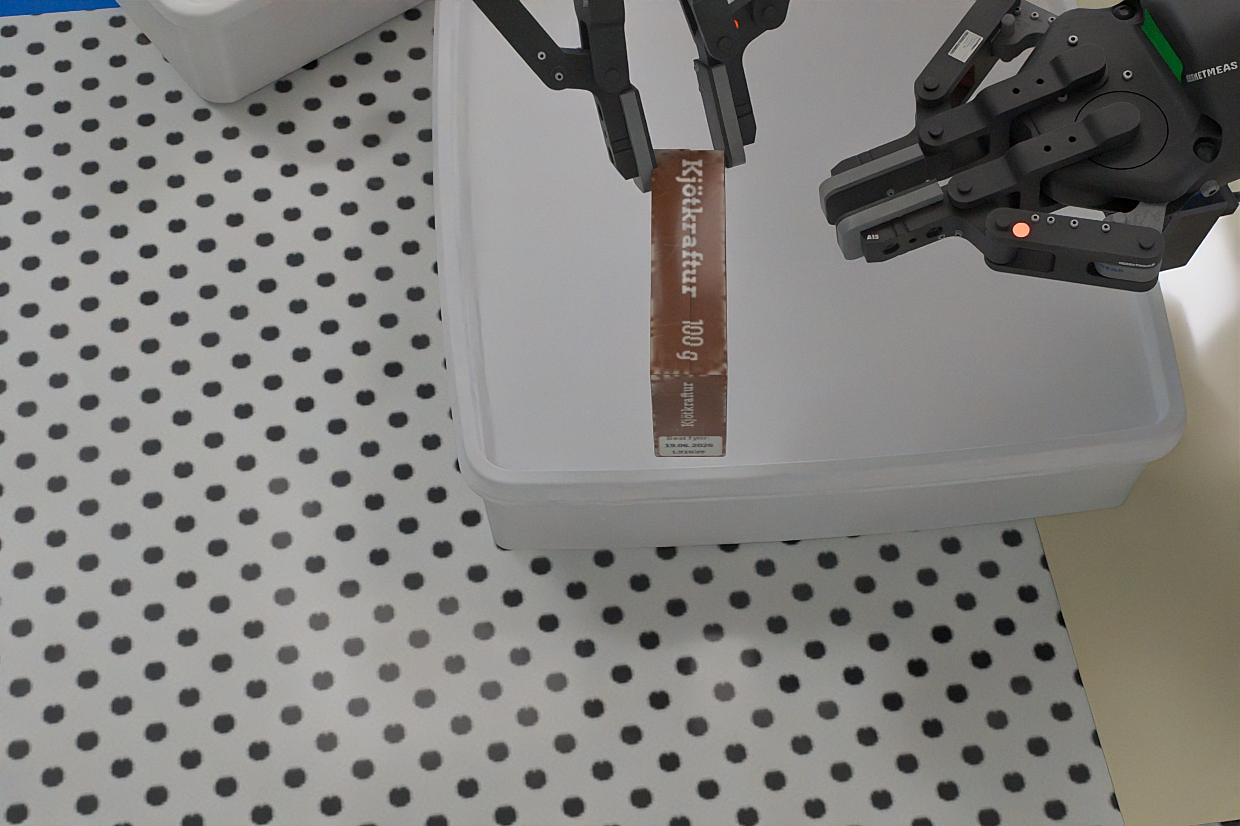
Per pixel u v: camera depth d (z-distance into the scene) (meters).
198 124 0.935
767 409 0.784
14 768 0.758
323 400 0.852
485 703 0.776
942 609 0.803
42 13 0.972
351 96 0.947
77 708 0.772
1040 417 0.784
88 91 0.945
